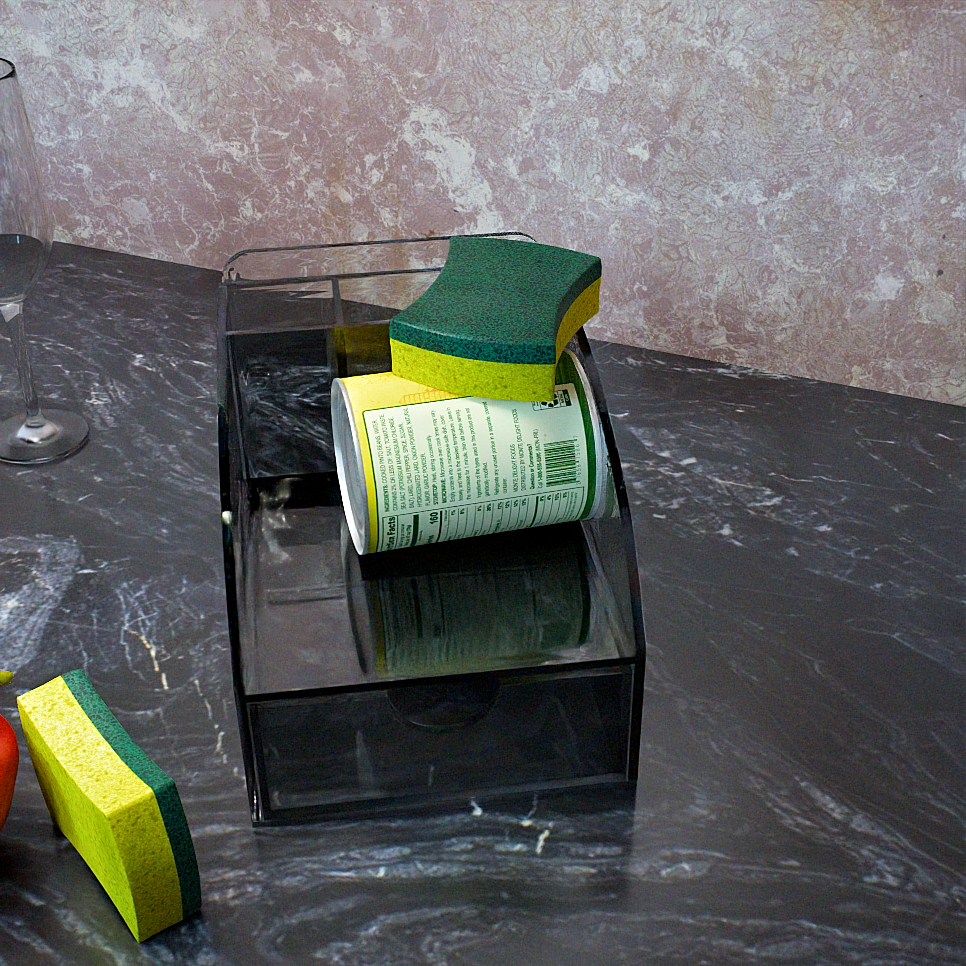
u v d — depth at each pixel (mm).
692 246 885
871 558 746
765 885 570
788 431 849
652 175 871
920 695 660
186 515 785
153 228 1040
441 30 875
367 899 566
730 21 805
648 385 895
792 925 554
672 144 856
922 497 792
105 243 1065
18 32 997
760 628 701
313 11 901
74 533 772
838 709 653
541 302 607
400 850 587
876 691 663
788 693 662
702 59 823
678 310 911
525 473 603
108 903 566
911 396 880
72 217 1064
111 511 788
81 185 1045
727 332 906
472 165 914
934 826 595
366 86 914
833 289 864
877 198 825
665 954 544
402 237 962
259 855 586
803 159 830
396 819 601
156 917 544
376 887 571
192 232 1028
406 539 610
